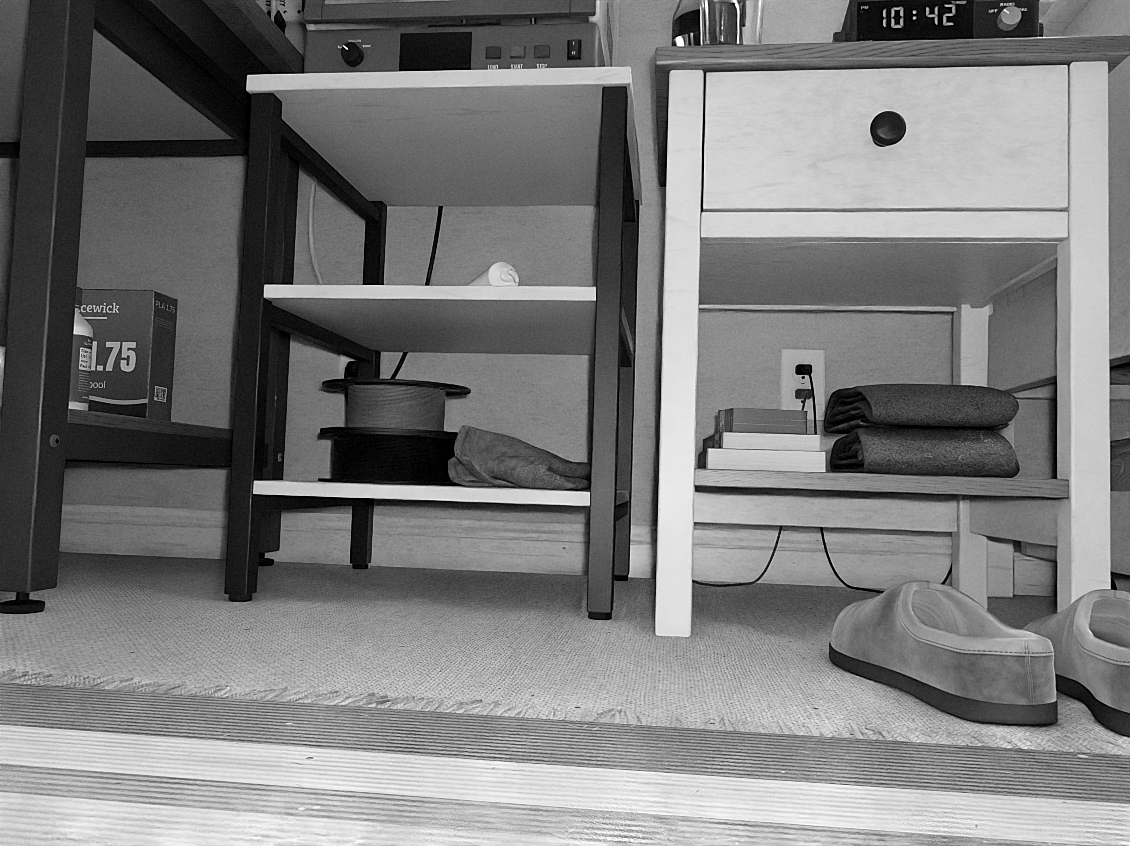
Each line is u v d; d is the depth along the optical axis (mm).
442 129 1199
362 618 972
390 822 389
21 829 369
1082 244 902
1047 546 1271
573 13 1105
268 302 1100
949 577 1436
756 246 980
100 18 1086
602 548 1017
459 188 1441
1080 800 445
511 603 1129
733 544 1478
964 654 615
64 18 960
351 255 1599
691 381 938
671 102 960
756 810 416
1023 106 918
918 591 750
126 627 871
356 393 1214
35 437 933
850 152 935
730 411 1073
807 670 770
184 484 1607
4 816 382
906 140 929
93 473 1628
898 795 443
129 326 1429
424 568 1528
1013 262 1012
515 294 1051
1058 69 916
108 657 731
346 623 936
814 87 943
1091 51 899
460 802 415
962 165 921
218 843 362
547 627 952
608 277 1037
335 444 1223
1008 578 1367
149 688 620
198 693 614
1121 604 708
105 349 1429
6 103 1386
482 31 1129
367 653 782
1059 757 518
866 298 1226
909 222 927
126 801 404
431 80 1070
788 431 1071
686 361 940
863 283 1138
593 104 1104
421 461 1191
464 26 1134
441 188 1444
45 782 425
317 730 524
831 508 1259
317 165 1250
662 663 780
